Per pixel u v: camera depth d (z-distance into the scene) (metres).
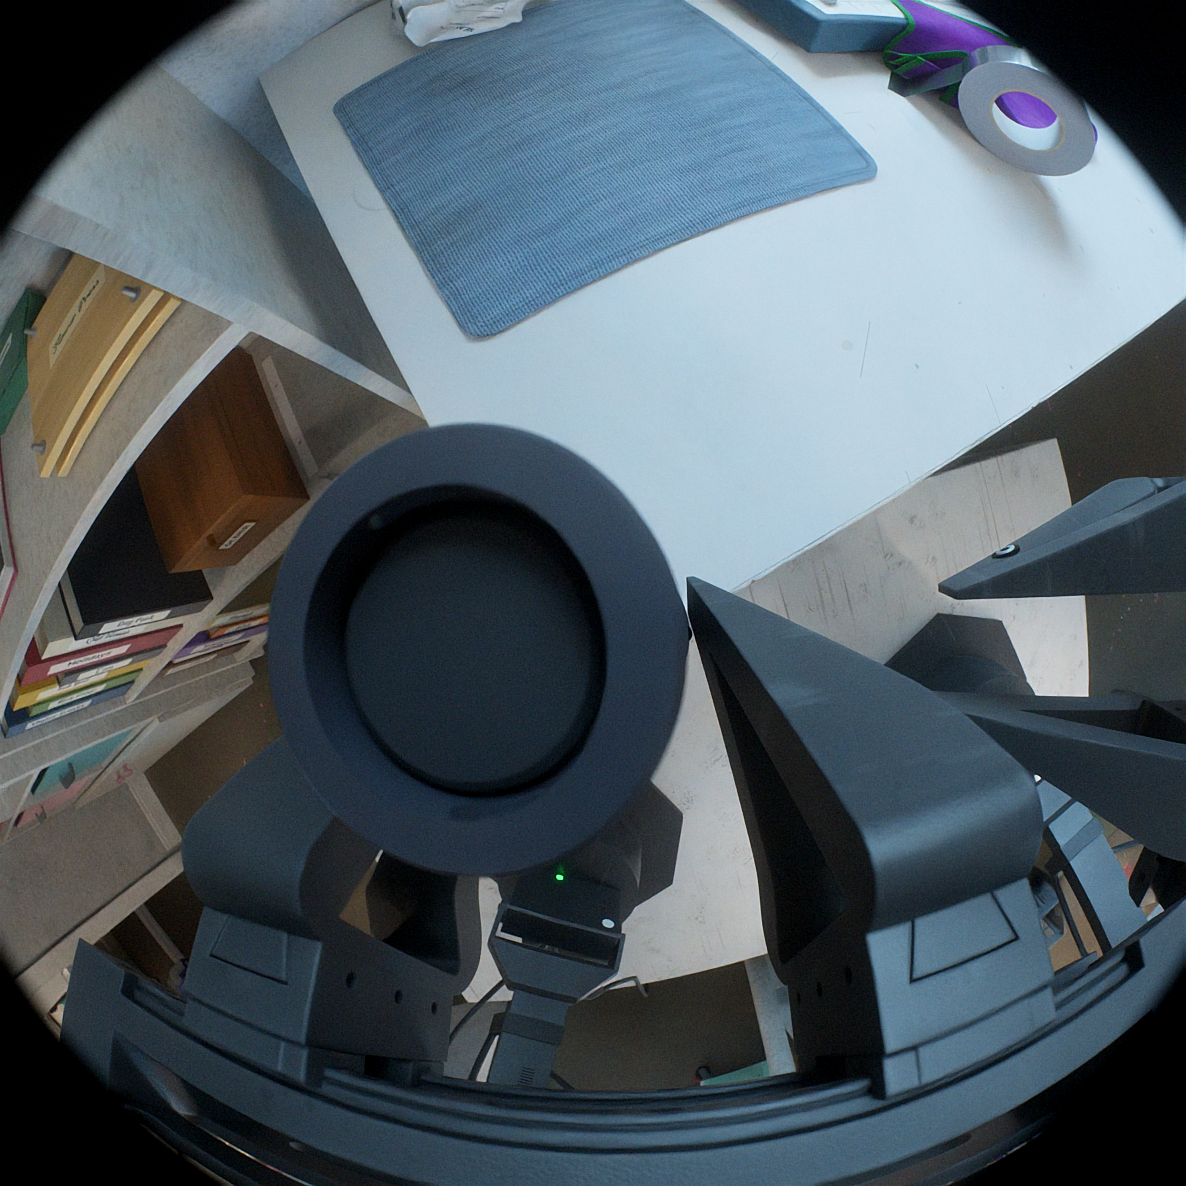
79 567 0.406
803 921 0.063
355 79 0.209
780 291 0.221
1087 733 0.055
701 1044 1.284
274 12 0.141
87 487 0.240
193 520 0.486
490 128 0.212
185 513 0.486
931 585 0.420
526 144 0.213
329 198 0.226
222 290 0.188
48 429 0.203
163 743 1.071
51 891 0.678
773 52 0.191
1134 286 0.184
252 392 0.569
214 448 0.474
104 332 0.192
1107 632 1.024
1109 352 0.200
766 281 0.220
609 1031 1.292
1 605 0.264
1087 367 0.206
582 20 0.193
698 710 0.449
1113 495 0.062
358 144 0.216
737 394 0.230
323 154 0.221
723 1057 1.292
